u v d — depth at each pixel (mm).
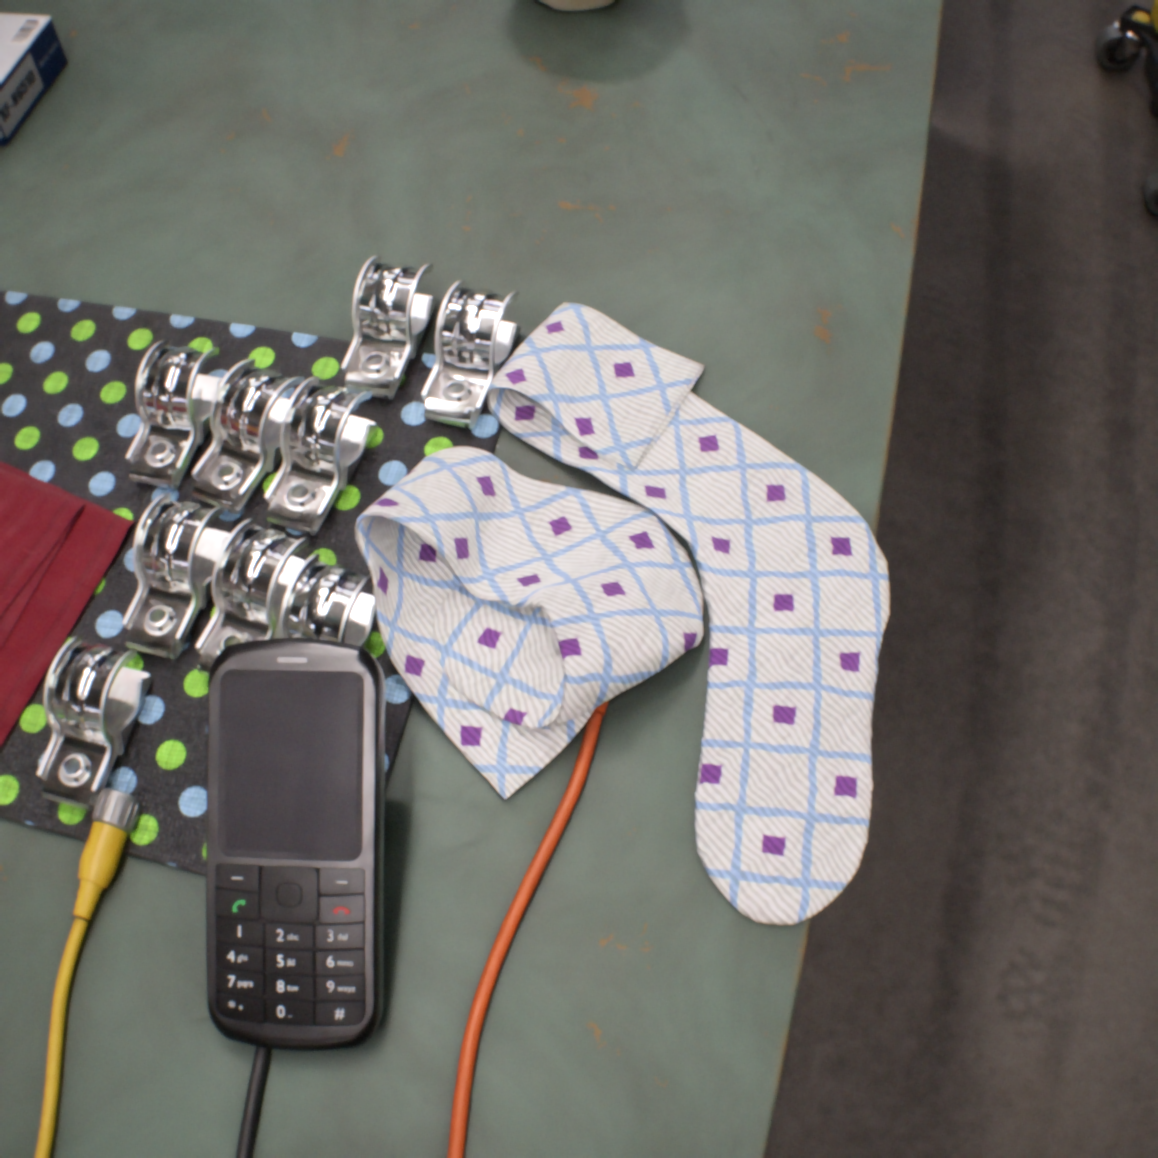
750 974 449
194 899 465
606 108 649
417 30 684
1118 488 1549
